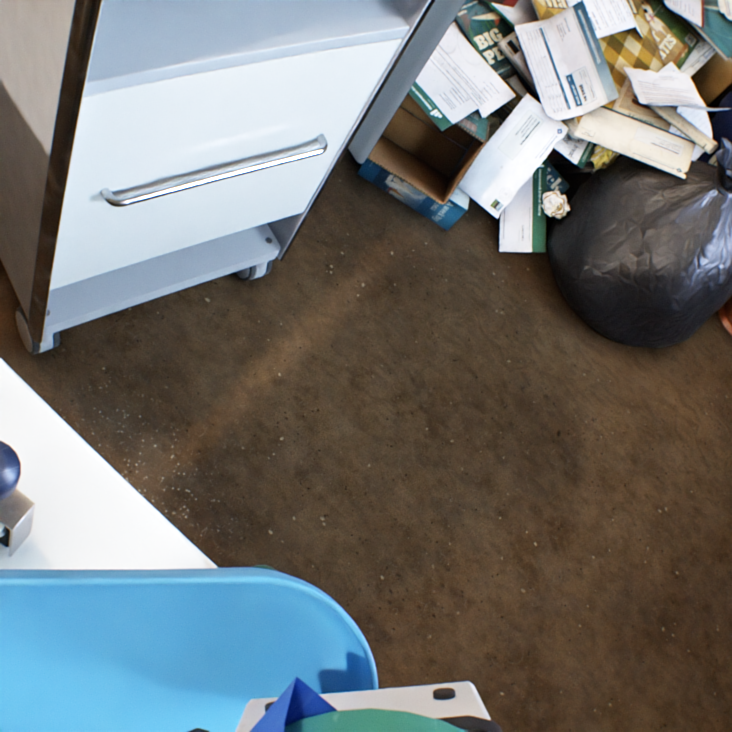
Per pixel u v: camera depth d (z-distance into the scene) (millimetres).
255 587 274
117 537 492
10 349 1273
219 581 246
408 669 1305
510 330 1678
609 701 1415
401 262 1644
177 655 268
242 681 275
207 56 861
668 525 1627
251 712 225
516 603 1427
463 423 1541
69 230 1002
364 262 1609
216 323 1433
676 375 1810
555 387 1661
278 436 1390
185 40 860
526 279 1754
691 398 1798
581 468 1602
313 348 1486
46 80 843
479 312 1667
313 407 1437
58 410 1264
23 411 501
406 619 1340
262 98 978
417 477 1457
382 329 1560
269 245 1399
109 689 261
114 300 1249
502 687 1352
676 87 1691
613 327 1712
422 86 1499
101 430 1278
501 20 1705
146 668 265
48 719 255
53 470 494
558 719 1364
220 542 1277
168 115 908
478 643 1369
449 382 1568
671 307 1620
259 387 1414
